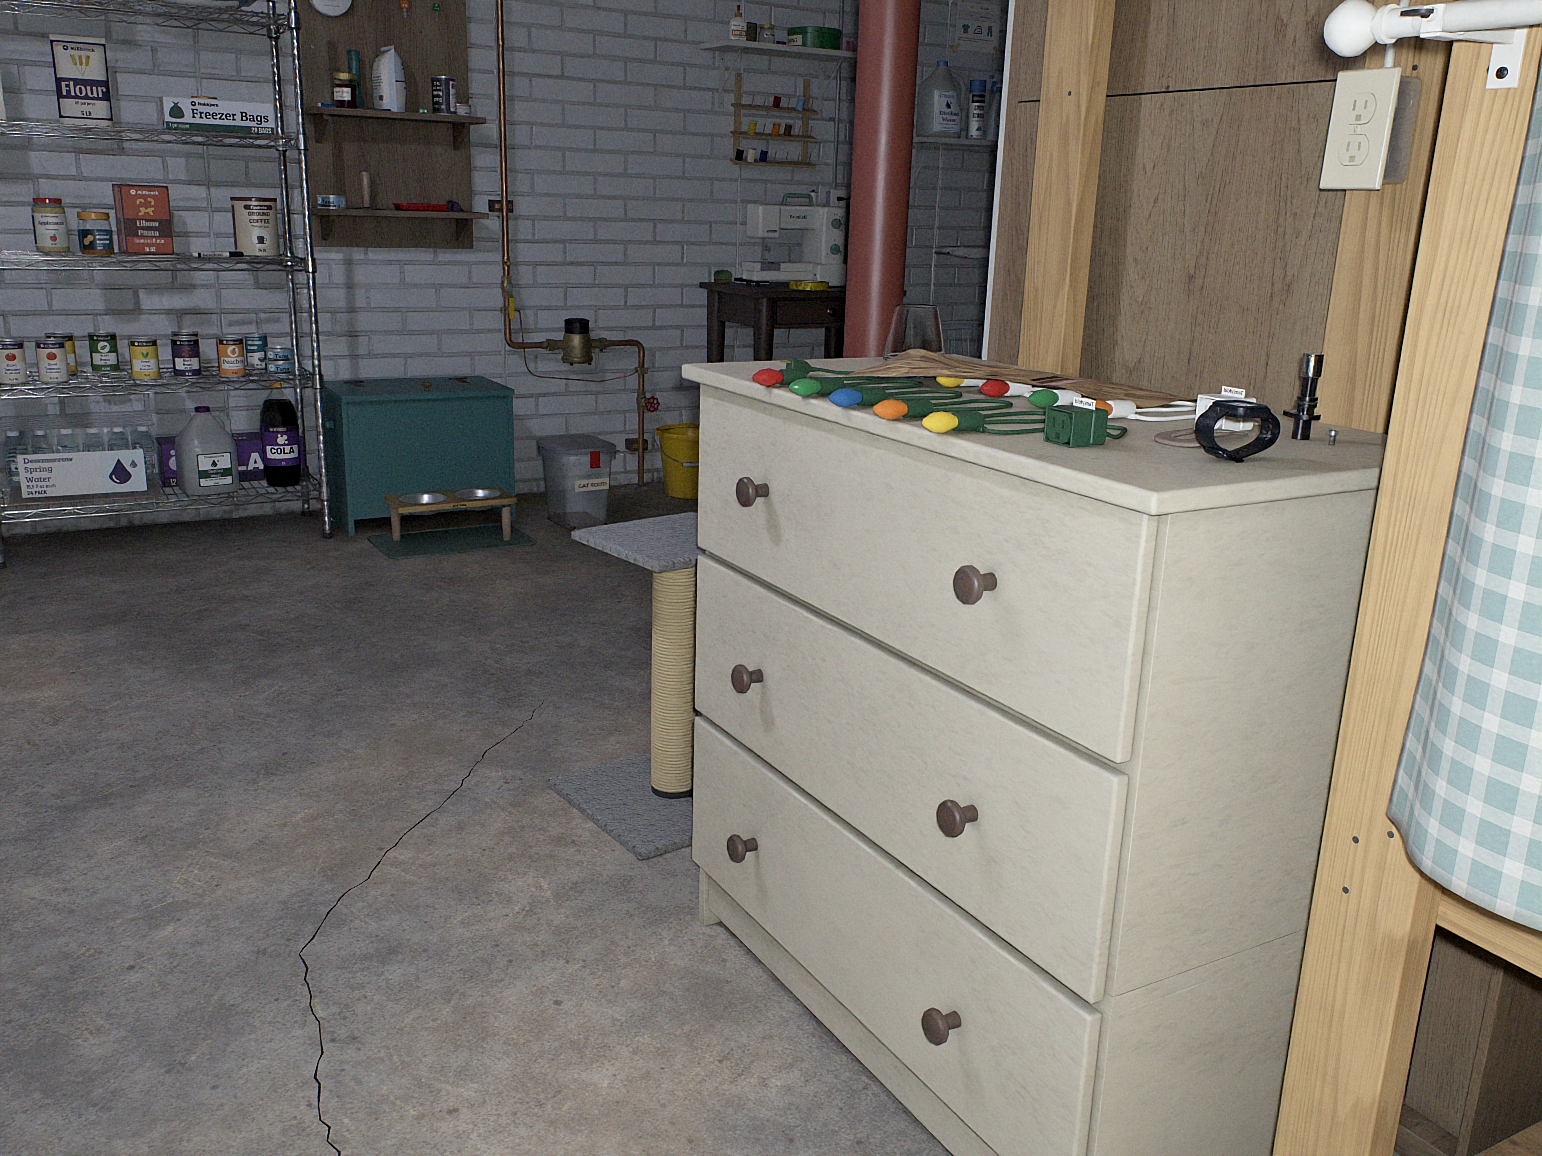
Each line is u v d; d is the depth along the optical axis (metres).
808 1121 1.576
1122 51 1.737
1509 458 0.841
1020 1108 1.326
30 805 2.298
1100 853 1.182
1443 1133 1.539
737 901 1.835
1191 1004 1.279
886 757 1.467
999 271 1.996
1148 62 1.701
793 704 1.636
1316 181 1.507
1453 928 1.064
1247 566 1.156
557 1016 1.759
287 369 3.943
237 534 4.094
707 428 1.755
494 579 3.715
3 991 1.777
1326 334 1.439
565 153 4.536
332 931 1.941
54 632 3.166
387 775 2.459
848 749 1.535
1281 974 1.344
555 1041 1.707
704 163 4.795
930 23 5.122
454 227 4.369
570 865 2.153
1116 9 1.738
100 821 2.249
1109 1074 1.242
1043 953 1.267
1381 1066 1.092
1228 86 1.598
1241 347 1.622
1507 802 0.860
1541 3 0.810
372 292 4.328
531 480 4.776
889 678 1.445
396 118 4.057
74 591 3.481
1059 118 1.755
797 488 1.569
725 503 1.734
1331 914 1.118
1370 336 1.394
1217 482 1.104
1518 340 0.833
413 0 4.131
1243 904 1.280
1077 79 1.719
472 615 3.395
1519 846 0.858
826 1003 1.697
